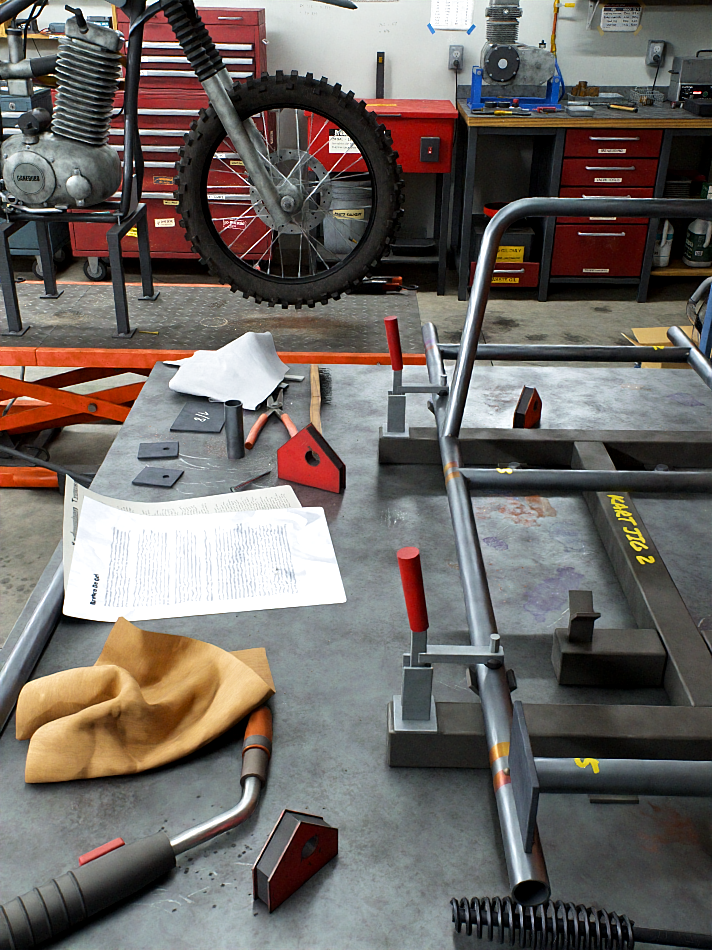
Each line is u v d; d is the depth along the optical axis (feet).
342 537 3.780
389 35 16.350
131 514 3.850
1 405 11.655
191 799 2.581
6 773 2.659
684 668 2.892
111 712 2.609
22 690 2.717
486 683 2.542
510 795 2.194
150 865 2.297
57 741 2.586
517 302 16.245
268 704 2.915
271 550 3.678
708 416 4.869
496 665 2.572
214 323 10.055
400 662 3.100
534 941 2.149
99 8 16.197
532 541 3.773
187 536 3.760
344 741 2.780
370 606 3.371
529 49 15.144
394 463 4.357
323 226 16.684
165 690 2.883
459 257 17.016
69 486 3.762
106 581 3.440
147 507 3.944
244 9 15.138
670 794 2.274
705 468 4.355
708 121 14.857
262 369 5.064
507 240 16.065
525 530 3.847
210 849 2.438
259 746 2.624
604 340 14.607
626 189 15.454
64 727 2.591
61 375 11.112
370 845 2.454
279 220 9.405
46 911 2.168
